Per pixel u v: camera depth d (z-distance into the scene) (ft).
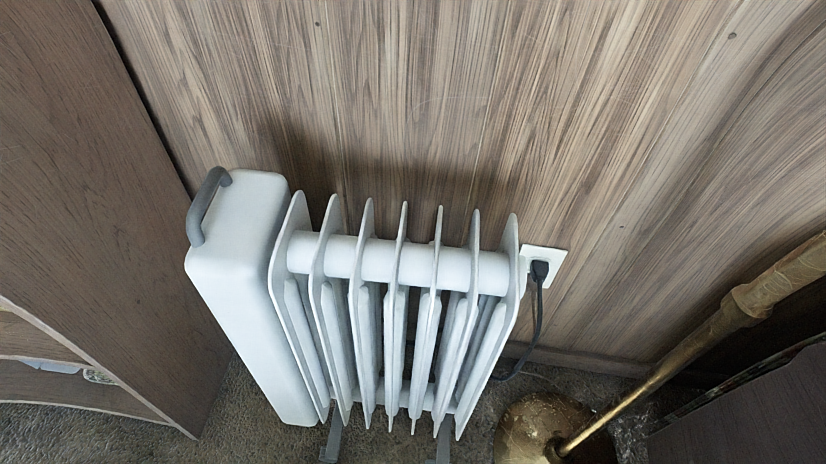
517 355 3.384
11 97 1.437
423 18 1.563
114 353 2.068
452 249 1.685
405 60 1.698
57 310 1.713
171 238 2.400
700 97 1.607
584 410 3.176
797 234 2.038
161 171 2.231
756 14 1.375
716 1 1.360
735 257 2.223
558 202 2.138
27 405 3.153
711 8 1.377
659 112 1.685
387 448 3.049
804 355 1.708
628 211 2.107
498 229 2.364
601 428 2.353
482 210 2.270
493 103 1.778
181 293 2.574
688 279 2.420
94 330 1.920
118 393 2.932
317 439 3.069
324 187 2.336
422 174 2.144
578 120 1.774
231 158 2.283
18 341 2.154
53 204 1.625
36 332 2.179
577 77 1.635
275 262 1.546
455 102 1.803
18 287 1.549
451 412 2.799
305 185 2.349
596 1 1.421
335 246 1.666
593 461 2.944
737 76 1.525
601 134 1.806
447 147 1.989
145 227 2.171
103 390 2.940
